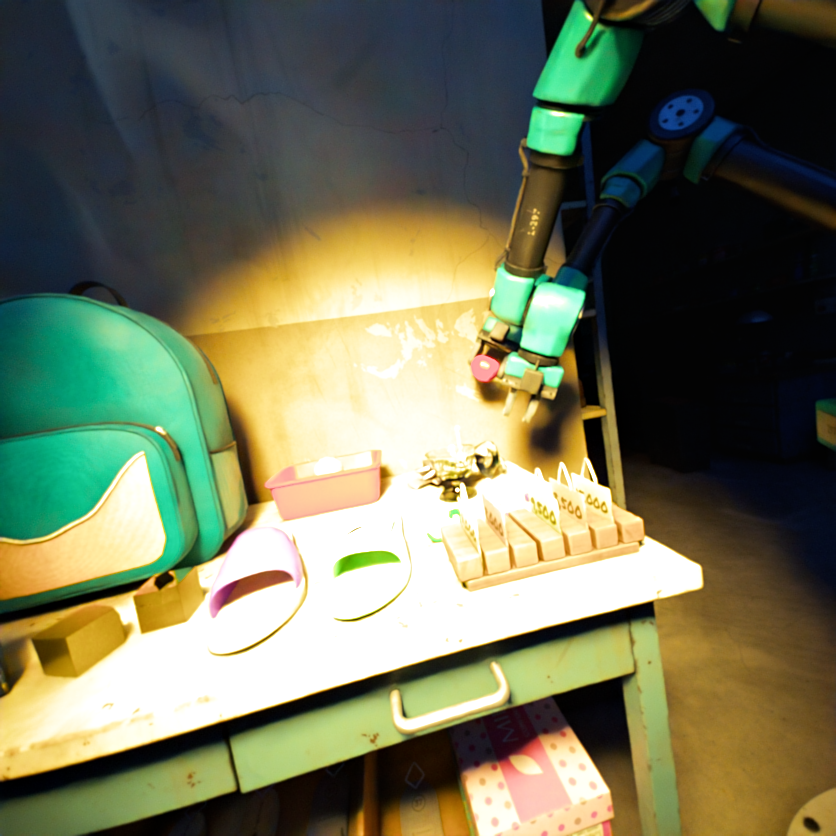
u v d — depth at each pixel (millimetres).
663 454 2775
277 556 403
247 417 837
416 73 833
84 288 600
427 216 862
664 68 2337
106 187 761
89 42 736
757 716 953
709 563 1579
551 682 375
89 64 740
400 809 645
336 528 589
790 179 628
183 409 518
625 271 4227
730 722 948
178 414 514
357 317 856
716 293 3256
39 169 741
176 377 515
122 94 752
